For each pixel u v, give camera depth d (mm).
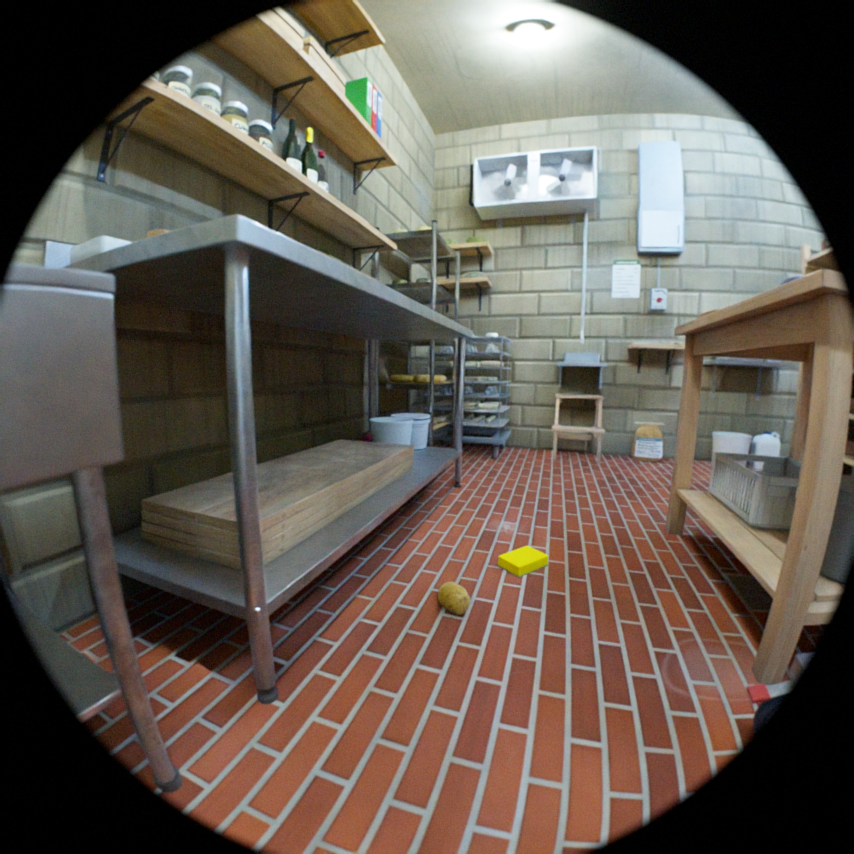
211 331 1275
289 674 804
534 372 3315
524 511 1848
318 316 1359
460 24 1982
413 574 1254
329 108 1551
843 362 586
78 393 381
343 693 759
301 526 971
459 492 2129
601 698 738
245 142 1048
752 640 864
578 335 3159
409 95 2678
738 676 749
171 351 1135
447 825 494
